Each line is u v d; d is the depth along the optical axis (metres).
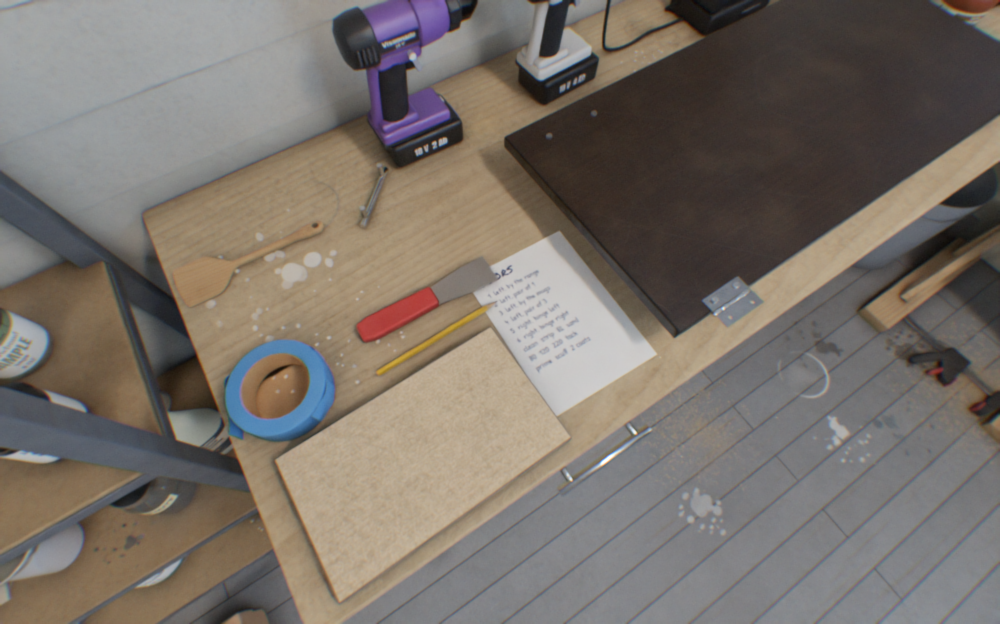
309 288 0.620
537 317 0.600
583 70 0.748
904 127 0.646
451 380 0.546
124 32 0.509
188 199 0.684
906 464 1.362
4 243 0.609
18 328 0.561
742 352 1.511
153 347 0.902
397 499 0.491
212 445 0.841
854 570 1.248
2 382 0.587
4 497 0.530
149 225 0.664
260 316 0.603
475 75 0.793
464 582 1.239
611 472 1.356
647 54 0.814
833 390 1.457
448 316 0.602
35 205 0.568
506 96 0.772
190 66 0.567
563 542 1.279
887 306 1.537
